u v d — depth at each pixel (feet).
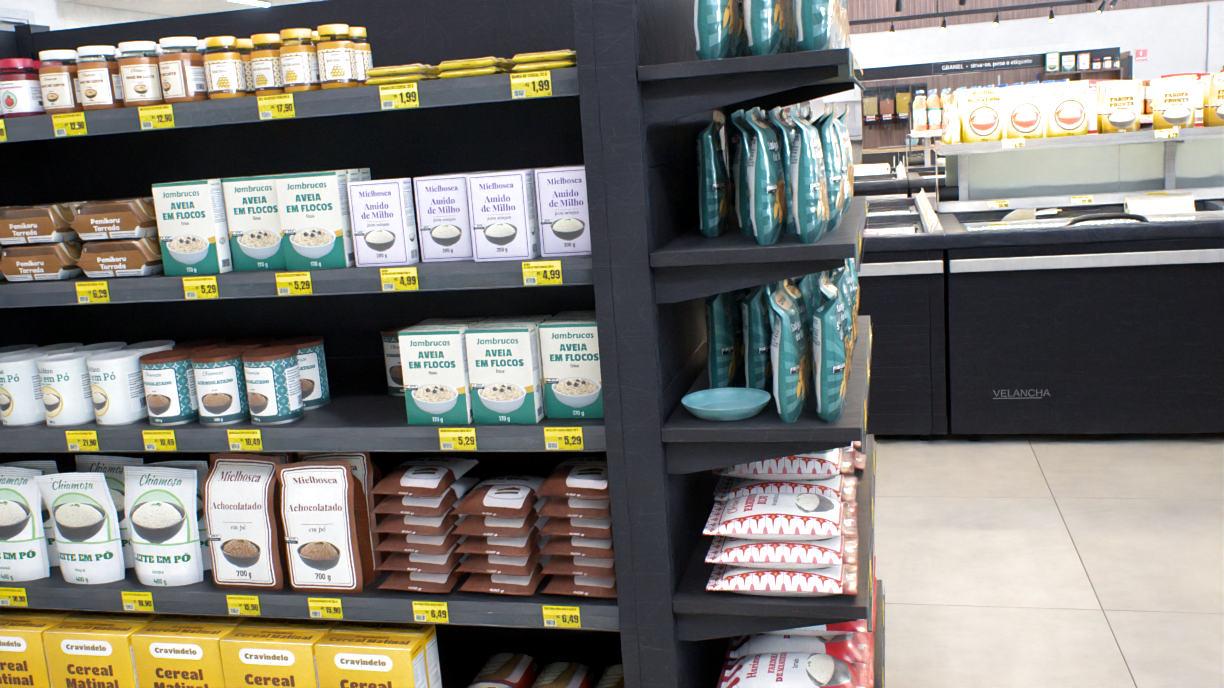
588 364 6.166
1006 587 9.794
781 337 5.610
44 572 7.332
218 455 6.944
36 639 7.126
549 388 6.252
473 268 6.041
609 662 7.793
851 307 6.718
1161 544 10.476
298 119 7.551
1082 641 8.719
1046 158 16.108
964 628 9.083
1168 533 10.725
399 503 6.590
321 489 6.650
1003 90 16.047
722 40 5.446
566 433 6.091
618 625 6.252
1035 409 13.689
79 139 7.980
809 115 6.909
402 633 6.704
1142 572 9.895
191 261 6.524
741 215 6.069
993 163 16.291
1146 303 13.155
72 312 8.267
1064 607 9.326
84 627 7.139
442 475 6.611
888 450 14.015
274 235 6.474
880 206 19.395
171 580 7.003
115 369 6.830
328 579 6.715
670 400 6.118
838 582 5.799
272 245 6.489
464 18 7.144
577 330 6.143
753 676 6.084
